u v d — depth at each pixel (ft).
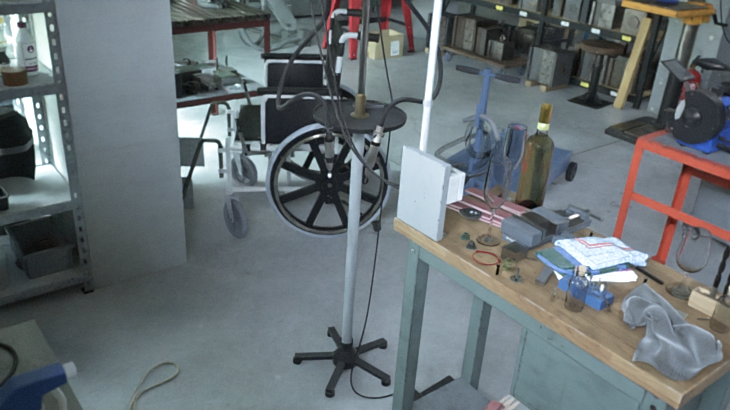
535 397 5.199
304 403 7.692
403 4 22.379
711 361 4.065
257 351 8.463
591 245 5.255
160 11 8.522
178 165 9.515
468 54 21.127
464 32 21.498
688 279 5.133
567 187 13.561
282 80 7.093
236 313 9.150
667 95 16.413
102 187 8.952
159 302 9.275
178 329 8.768
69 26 7.935
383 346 8.619
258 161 13.851
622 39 18.432
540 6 20.665
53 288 9.037
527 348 5.147
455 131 16.151
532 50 19.747
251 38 23.498
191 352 8.374
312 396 7.801
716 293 4.976
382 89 18.911
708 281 10.604
